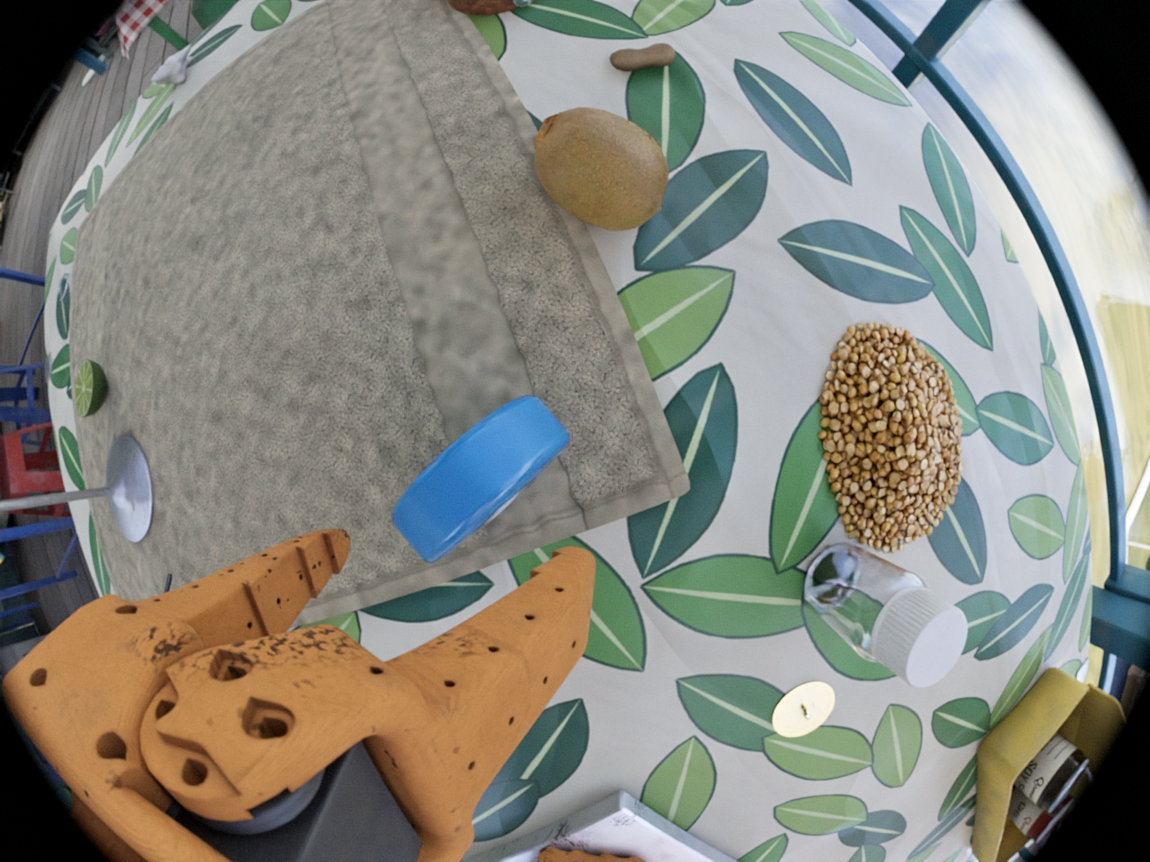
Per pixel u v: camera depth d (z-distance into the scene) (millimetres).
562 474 185
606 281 183
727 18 178
